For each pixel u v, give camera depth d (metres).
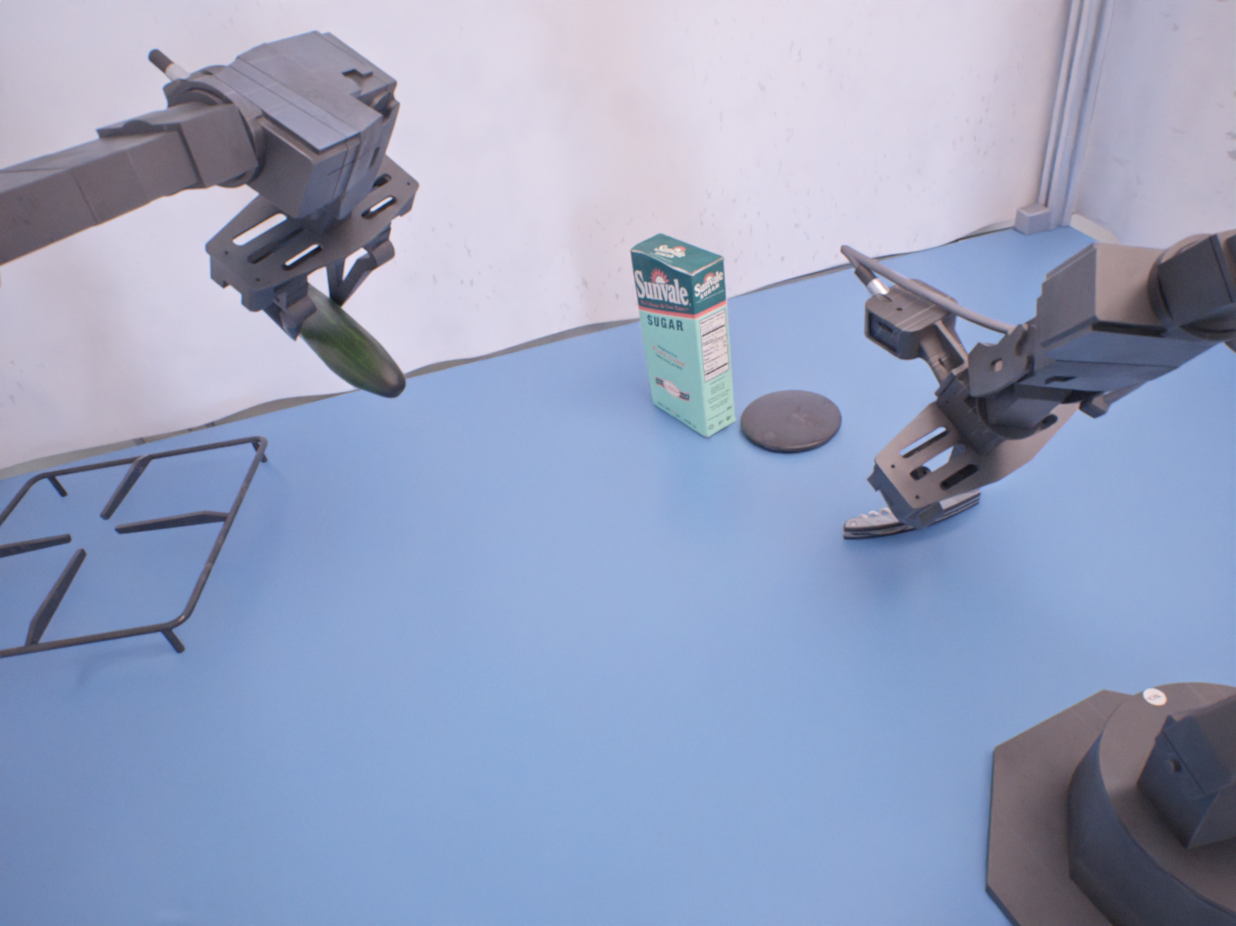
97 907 0.508
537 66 0.820
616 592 0.649
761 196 0.940
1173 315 0.328
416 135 0.829
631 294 0.981
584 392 0.885
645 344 0.799
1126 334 0.342
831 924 0.437
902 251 1.026
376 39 0.774
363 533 0.755
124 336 0.879
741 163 0.909
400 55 0.785
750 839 0.480
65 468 0.862
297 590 0.708
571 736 0.552
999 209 1.041
